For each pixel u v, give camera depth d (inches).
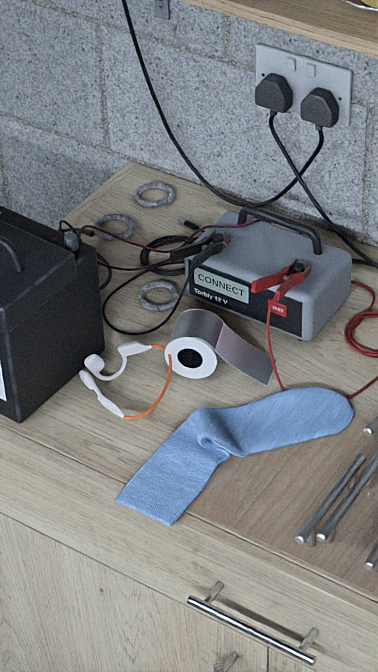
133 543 70.08
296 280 73.72
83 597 75.79
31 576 77.61
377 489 67.98
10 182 96.94
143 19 81.98
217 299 77.24
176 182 87.21
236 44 79.27
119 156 89.74
